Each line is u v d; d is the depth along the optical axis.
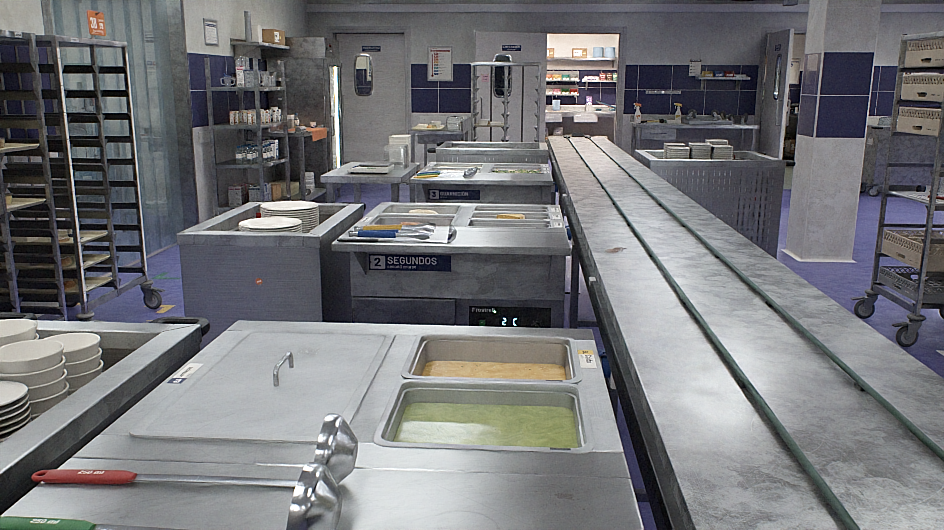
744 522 0.953
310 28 10.774
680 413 1.266
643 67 10.604
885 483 1.048
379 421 1.231
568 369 1.531
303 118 9.124
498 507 0.984
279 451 1.130
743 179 5.254
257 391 1.348
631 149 10.781
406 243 2.589
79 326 1.697
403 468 1.083
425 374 1.575
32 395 1.403
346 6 10.630
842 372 1.450
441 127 9.149
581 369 1.460
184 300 2.795
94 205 4.863
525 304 2.873
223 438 1.160
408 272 2.863
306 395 1.332
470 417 1.330
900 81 4.570
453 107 10.886
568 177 4.417
